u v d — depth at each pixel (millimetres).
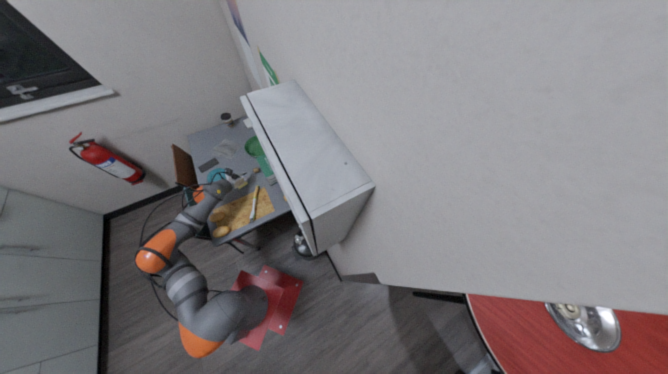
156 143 1547
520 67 100
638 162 80
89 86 1139
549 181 109
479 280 191
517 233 138
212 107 1542
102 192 1652
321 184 305
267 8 409
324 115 377
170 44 1123
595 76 81
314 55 306
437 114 155
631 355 880
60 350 1174
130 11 954
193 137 1526
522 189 123
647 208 83
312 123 374
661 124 72
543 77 94
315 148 342
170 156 1703
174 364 1389
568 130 94
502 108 115
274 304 1086
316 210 282
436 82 144
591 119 87
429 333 1513
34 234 1301
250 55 881
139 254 757
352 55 220
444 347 1471
